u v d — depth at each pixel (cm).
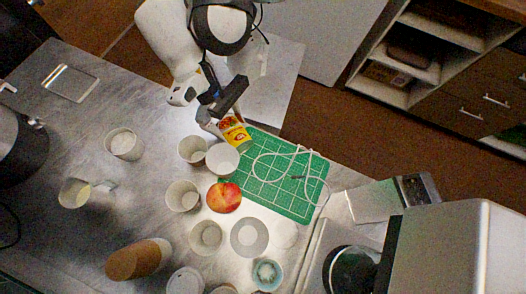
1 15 64.5
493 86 126.4
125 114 65.1
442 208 22.0
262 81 85.2
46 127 61.9
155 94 68.2
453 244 19.3
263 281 51.3
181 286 48.8
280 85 85.2
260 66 81.1
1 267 43.3
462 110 144.4
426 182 39.2
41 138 57.4
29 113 62.9
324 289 48.3
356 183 63.6
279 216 58.7
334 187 62.7
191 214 57.1
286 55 90.5
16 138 50.6
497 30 113.2
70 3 194.6
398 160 168.0
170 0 35.5
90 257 52.0
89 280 50.4
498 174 170.8
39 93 65.2
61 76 67.4
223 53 35.9
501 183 168.4
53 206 55.1
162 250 47.8
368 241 52.5
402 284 22.7
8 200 54.7
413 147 172.9
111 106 65.7
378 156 167.8
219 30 31.9
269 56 89.6
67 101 65.1
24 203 54.8
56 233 53.1
